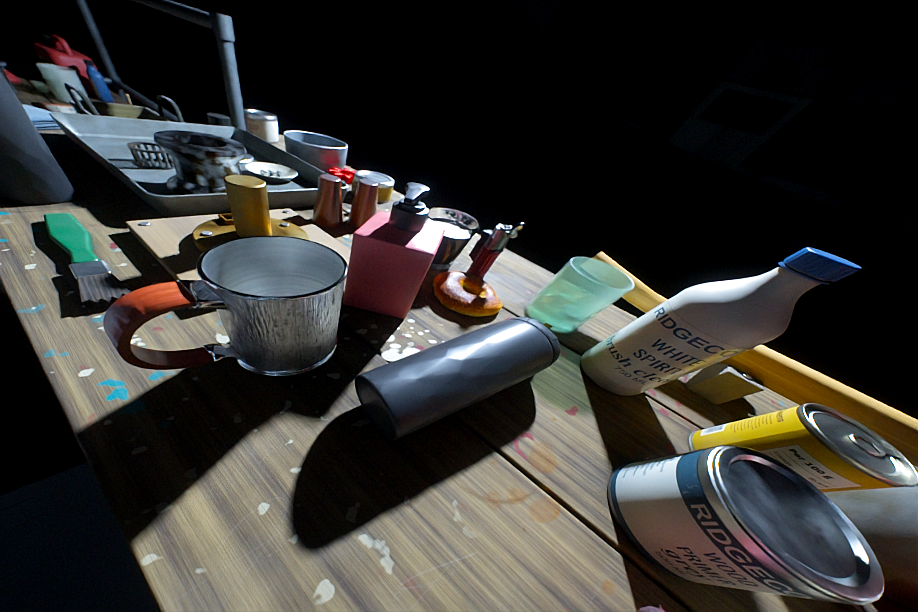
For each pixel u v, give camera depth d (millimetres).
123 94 1724
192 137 436
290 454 210
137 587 409
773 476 195
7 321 326
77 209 365
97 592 397
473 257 469
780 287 225
